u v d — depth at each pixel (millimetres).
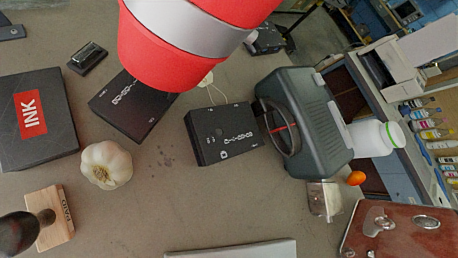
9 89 124
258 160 212
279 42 269
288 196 214
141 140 147
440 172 872
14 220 74
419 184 720
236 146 173
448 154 871
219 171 189
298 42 2237
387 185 861
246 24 58
